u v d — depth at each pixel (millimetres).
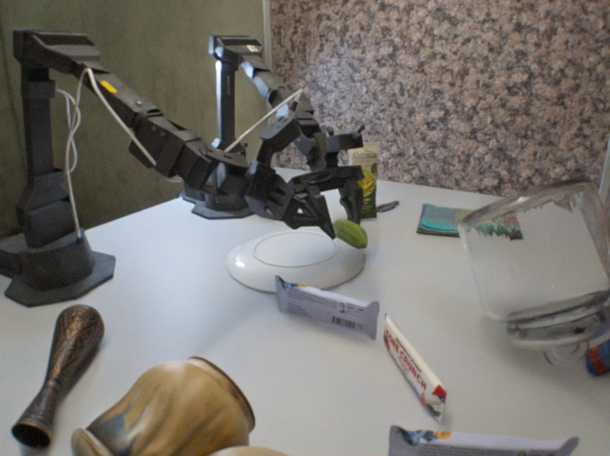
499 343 482
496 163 1068
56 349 412
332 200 1087
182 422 258
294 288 535
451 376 432
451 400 397
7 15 2585
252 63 750
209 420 266
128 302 601
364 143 875
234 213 975
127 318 558
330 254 709
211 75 1677
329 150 609
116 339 509
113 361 466
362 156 874
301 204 497
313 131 701
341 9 1165
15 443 332
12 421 359
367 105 1228
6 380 418
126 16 1847
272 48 1350
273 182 535
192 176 481
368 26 1138
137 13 1798
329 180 660
